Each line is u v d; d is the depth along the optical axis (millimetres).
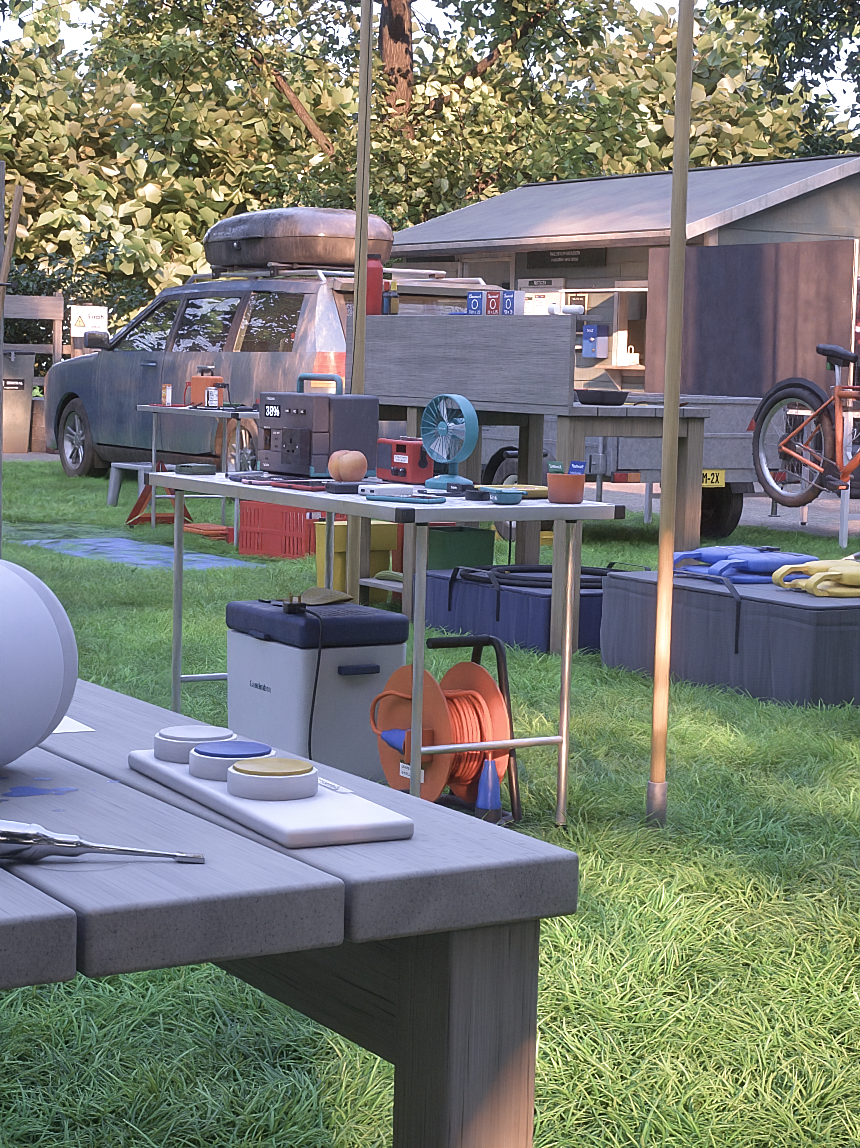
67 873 1154
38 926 1069
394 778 4827
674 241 4542
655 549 11715
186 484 5157
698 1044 3051
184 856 1183
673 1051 3160
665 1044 3196
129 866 1173
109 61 27152
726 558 7121
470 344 7783
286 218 14218
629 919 3938
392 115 27889
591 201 22105
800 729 6005
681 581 6987
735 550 7174
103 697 1742
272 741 5148
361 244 5646
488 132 27885
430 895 1186
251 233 14545
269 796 1296
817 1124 2849
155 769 1402
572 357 7278
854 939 3758
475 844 1249
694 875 4165
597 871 4167
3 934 1060
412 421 8162
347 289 13660
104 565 9860
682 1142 2811
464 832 1280
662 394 12774
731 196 19910
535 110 29608
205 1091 2943
